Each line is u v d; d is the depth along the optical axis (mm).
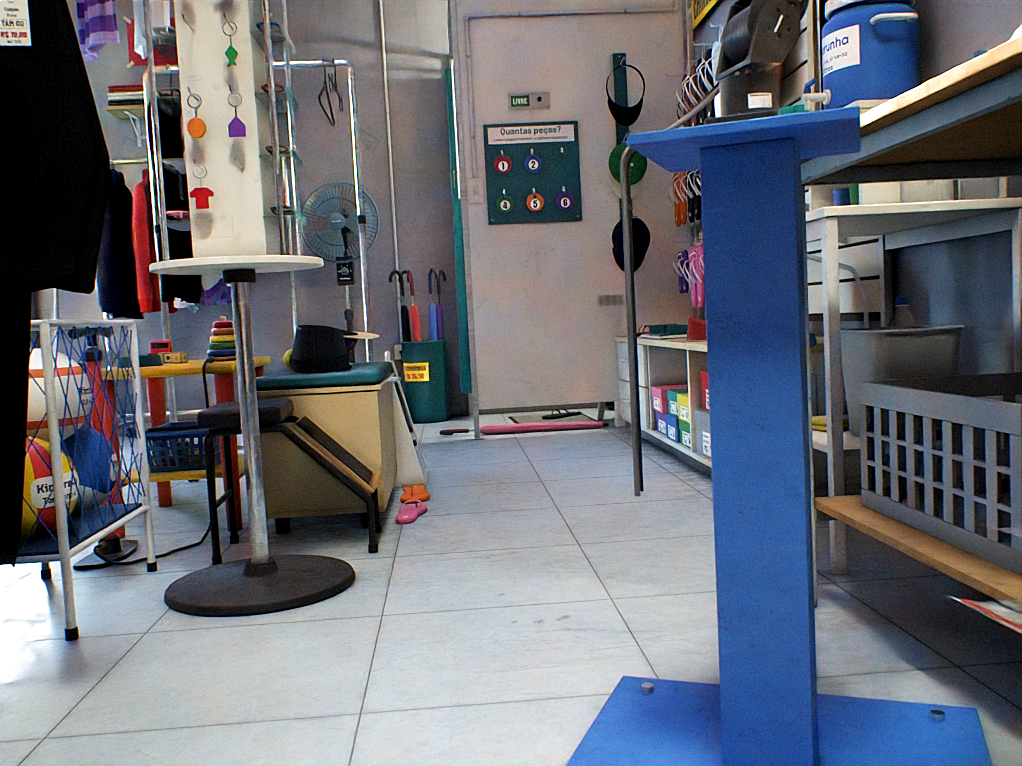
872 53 2170
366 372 2523
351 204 4961
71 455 1995
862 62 2181
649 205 4350
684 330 3527
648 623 1667
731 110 1017
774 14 997
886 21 2159
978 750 1112
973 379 1621
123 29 5194
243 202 1906
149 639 1728
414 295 5397
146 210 4708
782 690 1029
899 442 1480
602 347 4382
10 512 1442
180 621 1827
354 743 1251
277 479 2521
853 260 2663
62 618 1888
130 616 1877
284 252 1872
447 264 5396
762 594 1028
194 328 5330
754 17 999
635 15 4286
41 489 1783
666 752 1149
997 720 1217
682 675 1423
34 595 2072
